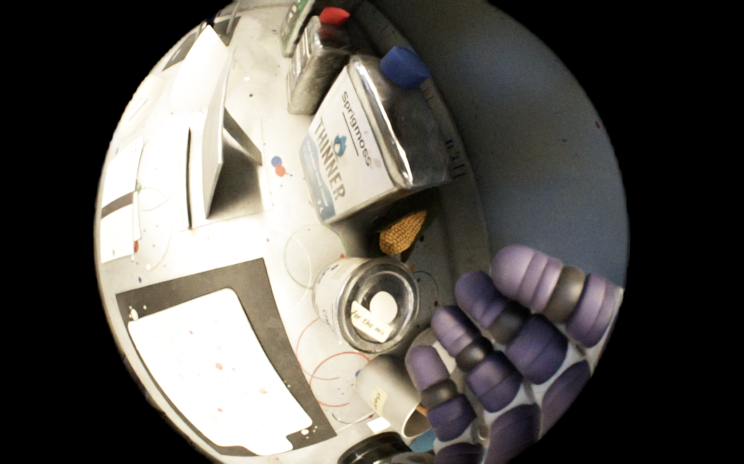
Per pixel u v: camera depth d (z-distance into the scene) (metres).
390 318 0.184
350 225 0.262
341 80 0.114
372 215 0.280
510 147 0.227
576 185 0.146
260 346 0.181
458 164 0.294
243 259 0.193
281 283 0.212
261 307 0.194
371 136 0.112
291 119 0.230
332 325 0.173
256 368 0.172
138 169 0.116
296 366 0.204
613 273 0.085
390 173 0.111
